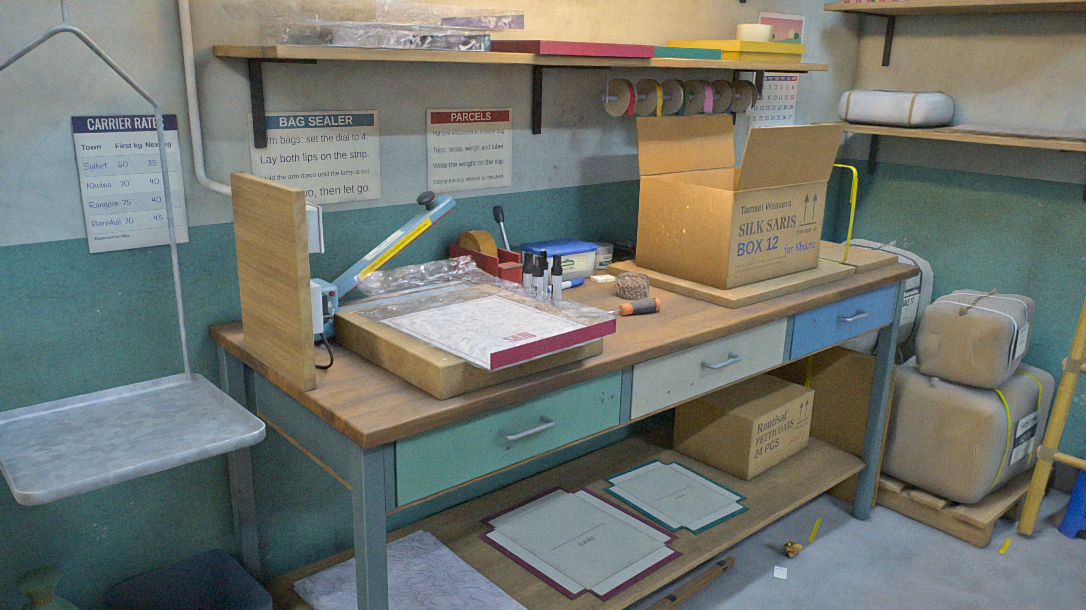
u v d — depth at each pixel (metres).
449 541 2.093
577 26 2.177
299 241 1.306
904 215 3.084
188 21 1.530
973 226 2.903
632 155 2.432
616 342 1.662
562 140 2.236
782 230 2.074
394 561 1.981
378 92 1.841
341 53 1.447
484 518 2.203
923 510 2.602
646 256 2.158
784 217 2.066
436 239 2.038
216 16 1.578
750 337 1.928
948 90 2.889
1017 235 2.800
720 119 2.319
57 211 1.478
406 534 2.119
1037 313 2.794
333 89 1.769
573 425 1.587
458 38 1.712
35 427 1.310
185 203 1.622
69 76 1.442
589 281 2.123
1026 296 2.811
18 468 1.173
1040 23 2.640
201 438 1.275
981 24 2.772
